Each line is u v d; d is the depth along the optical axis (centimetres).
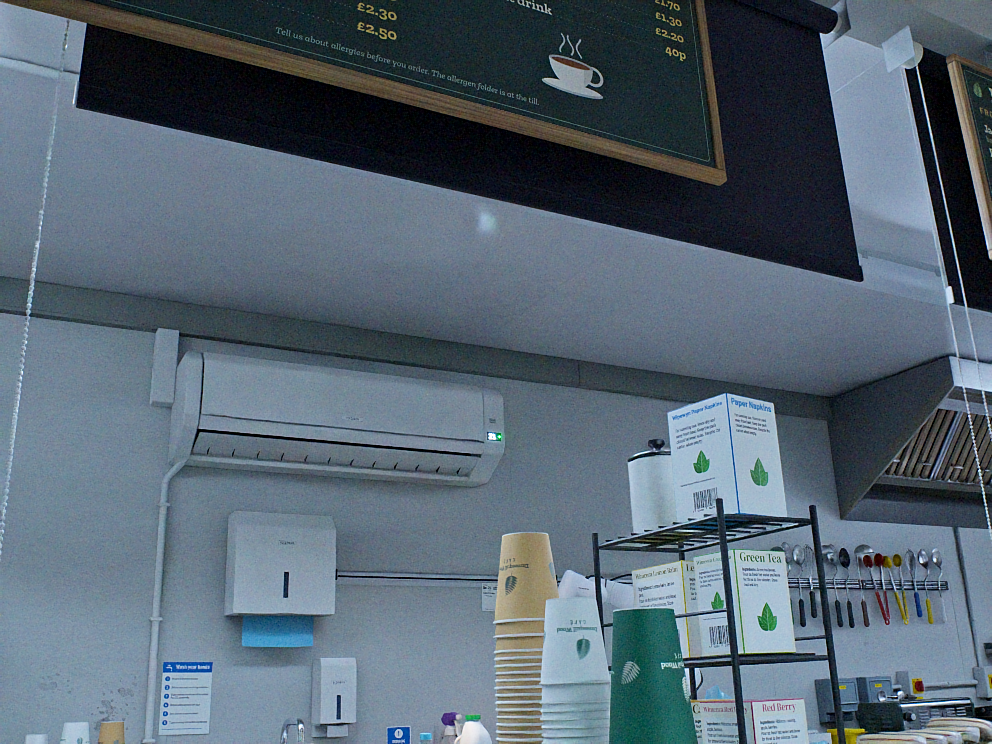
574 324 350.9
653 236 265.6
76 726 245.0
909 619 438.5
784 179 149.6
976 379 399.1
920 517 461.3
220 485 311.0
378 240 280.7
